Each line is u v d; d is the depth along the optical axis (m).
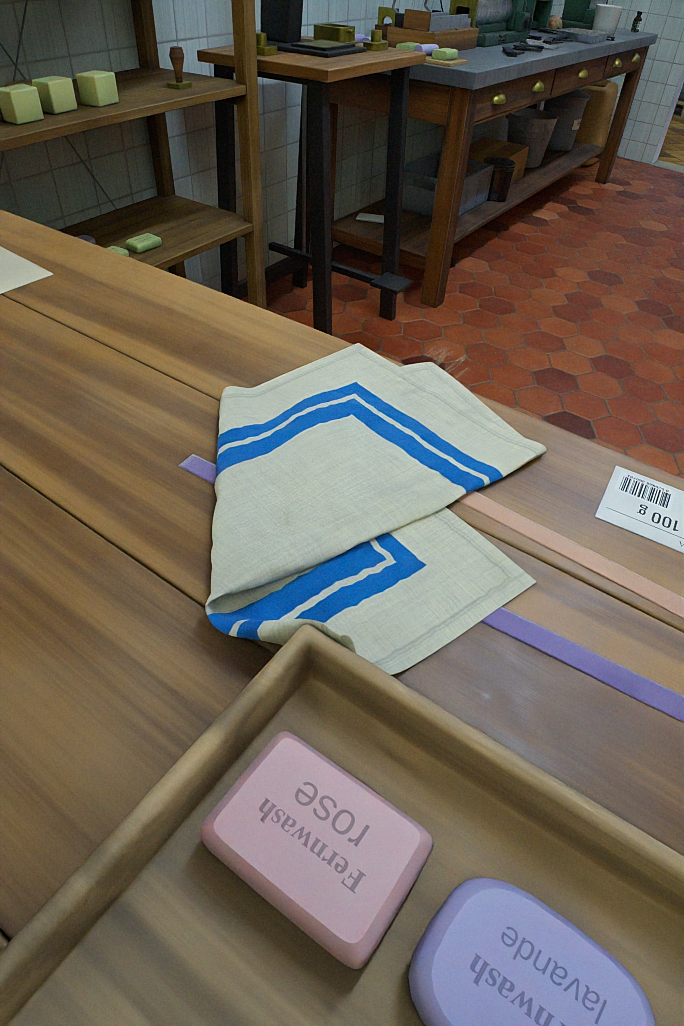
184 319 0.587
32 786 0.275
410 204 2.726
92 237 1.615
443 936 0.214
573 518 0.414
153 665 0.323
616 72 3.104
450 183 2.163
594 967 0.207
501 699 0.317
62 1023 0.208
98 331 0.566
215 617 0.327
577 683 0.325
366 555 0.378
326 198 1.774
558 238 3.146
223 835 0.235
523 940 0.213
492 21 2.386
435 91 2.012
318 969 0.224
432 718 0.267
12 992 0.198
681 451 1.904
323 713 0.299
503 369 2.194
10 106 1.164
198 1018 0.211
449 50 1.943
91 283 0.636
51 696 0.307
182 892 0.241
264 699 0.275
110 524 0.393
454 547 0.390
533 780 0.248
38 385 0.501
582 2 3.067
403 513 0.397
